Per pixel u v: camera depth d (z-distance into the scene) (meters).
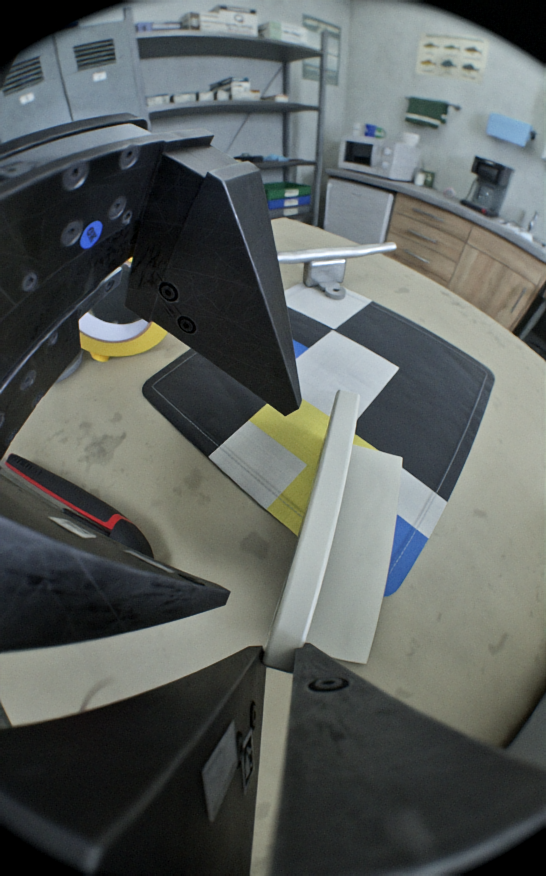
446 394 0.190
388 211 1.290
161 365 0.210
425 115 0.855
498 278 1.046
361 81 0.918
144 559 0.065
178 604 0.058
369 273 0.292
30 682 0.092
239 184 0.052
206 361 0.208
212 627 0.120
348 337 0.221
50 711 0.085
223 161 0.053
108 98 0.445
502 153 0.759
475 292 1.213
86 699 0.093
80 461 0.167
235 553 0.139
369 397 0.188
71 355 0.080
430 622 0.116
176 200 0.054
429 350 0.216
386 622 0.119
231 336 0.094
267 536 0.144
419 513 0.145
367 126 0.995
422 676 0.102
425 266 1.372
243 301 0.079
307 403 0.185
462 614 0.116
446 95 0.679
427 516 0.144
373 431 0.174
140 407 0.189
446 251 1.197
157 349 0.221
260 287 0.073
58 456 0.169
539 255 0.765
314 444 0.169
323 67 0.674
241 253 0.064
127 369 0.210
